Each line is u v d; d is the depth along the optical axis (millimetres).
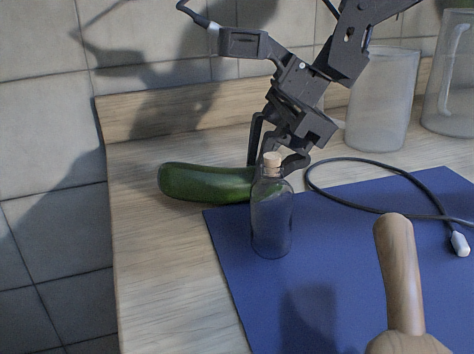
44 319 756
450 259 325
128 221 406
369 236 361
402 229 260
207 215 404
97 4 526
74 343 815
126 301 304
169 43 585
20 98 550
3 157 581
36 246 673
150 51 581
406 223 266
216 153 556
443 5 714
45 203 641
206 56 614
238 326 278
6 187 605
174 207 427
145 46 575
